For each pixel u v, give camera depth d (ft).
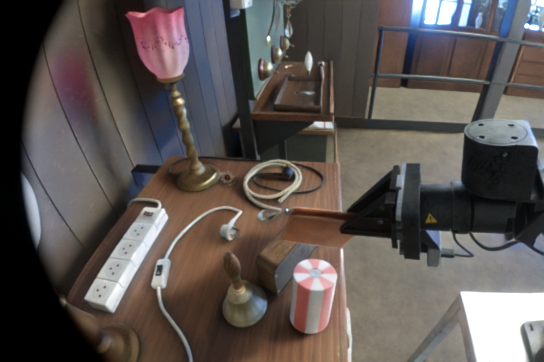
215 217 2.086
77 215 1.981
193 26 3.867
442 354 3.384
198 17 3.995
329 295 1.295
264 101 2.891
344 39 7.276
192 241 1.883
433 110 10.241
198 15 3.988
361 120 8.672
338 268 1.764
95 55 2.099
